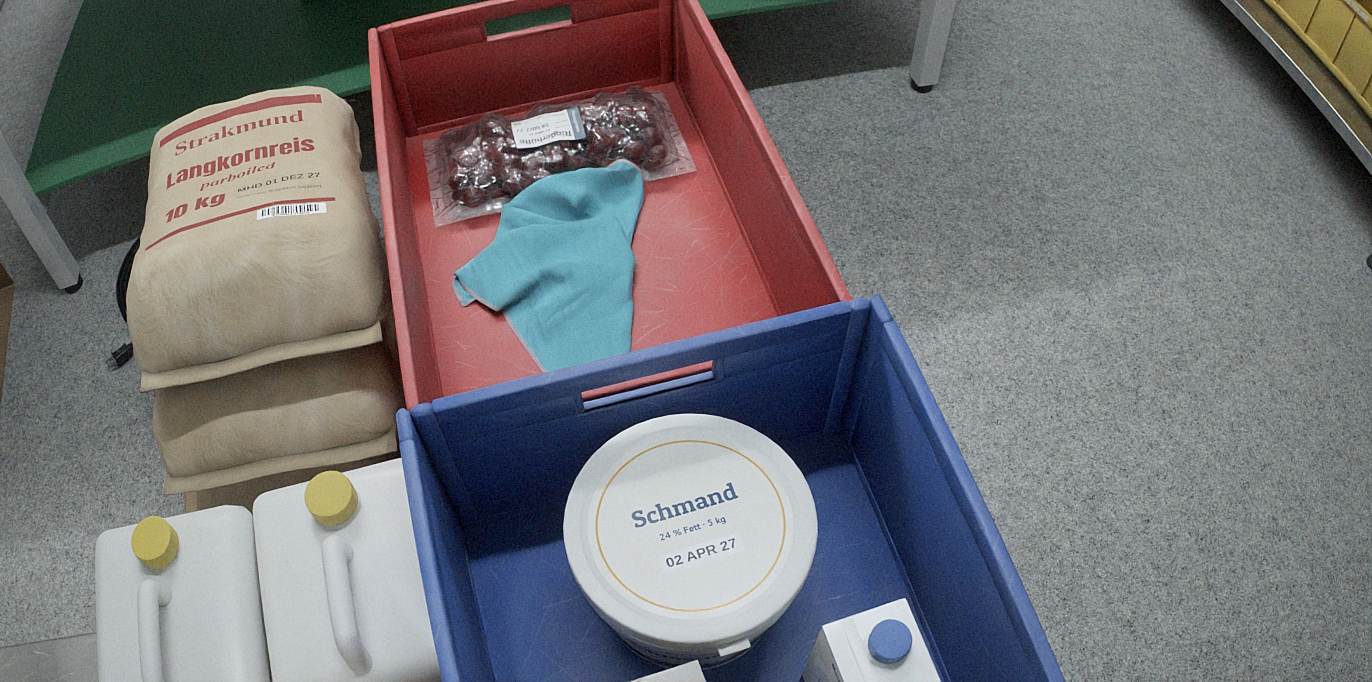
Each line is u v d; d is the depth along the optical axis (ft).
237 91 4.921
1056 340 4.853
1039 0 6.659
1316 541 4.128
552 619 2.735
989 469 4.430
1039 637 2.004
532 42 3.869
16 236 5.410
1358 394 4.633
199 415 3.058
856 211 5.359
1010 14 6.525
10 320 4.992
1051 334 4.875
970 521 2.220
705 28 3.531
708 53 3.561
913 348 4.827
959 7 6.546
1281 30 5.623
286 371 3.134
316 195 3.153
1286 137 5.896
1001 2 6.612
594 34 3.927
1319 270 5.169
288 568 2.705
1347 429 4.502
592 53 4.009
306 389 3.149
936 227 5.295
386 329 3.986
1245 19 5.752
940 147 5.670
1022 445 4.501
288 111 3.546
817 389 2.818
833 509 2.932
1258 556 4.107
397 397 3.327
